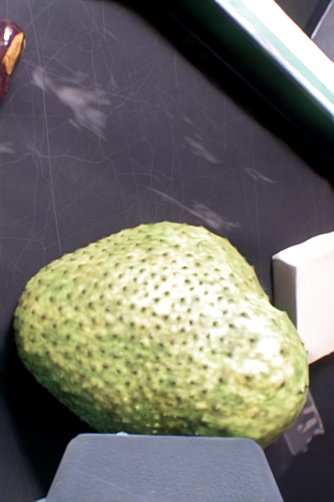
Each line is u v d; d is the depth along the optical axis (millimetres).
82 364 347
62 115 388
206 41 458
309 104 468
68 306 352
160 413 340
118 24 390
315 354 536
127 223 435
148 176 433
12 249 396
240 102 456
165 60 414
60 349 353
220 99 446
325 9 822
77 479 91
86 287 351
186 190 453
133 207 434
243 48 434
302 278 500
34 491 458
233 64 473
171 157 438
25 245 400
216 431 336
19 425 435
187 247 361
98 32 385
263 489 90
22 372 425
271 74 452
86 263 362
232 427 332
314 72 437
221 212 475
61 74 381
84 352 346
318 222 533
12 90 368
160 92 419
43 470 457
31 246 402
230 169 468
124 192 426
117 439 107
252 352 327
